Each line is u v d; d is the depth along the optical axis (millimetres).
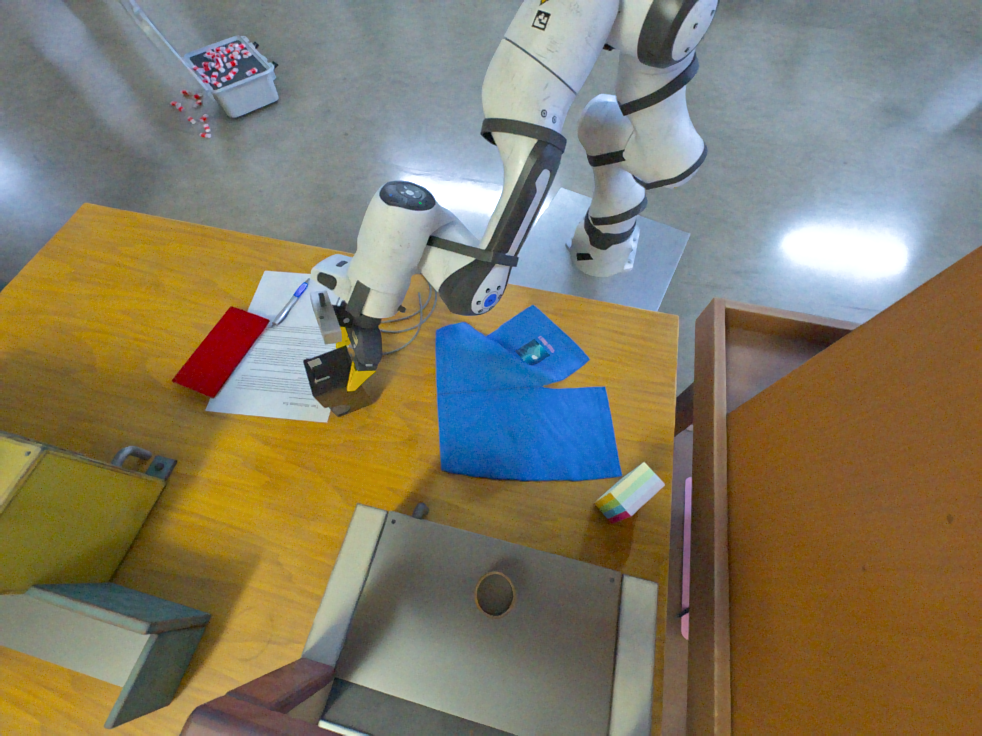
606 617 484
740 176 2223
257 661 613
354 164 2301
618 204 897
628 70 641
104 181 2263
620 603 492
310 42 2870
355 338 632
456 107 2522
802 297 1867
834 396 504
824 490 488
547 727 440
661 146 737
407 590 499
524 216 533
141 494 676
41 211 2166
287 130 2442
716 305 863
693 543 730
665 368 821
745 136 2369
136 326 880
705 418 789
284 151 2358
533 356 834
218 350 835
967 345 361
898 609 371
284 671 412
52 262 962
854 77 2613
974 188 2162
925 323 405
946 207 2104
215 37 2914
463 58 2760
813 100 2512
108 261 961
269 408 792
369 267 555
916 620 354
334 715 449
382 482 728
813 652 454
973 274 369
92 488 594
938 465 363
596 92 2574
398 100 2560
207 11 3078
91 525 604
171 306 902
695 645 652
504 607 490
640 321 871
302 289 906
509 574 505
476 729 442
